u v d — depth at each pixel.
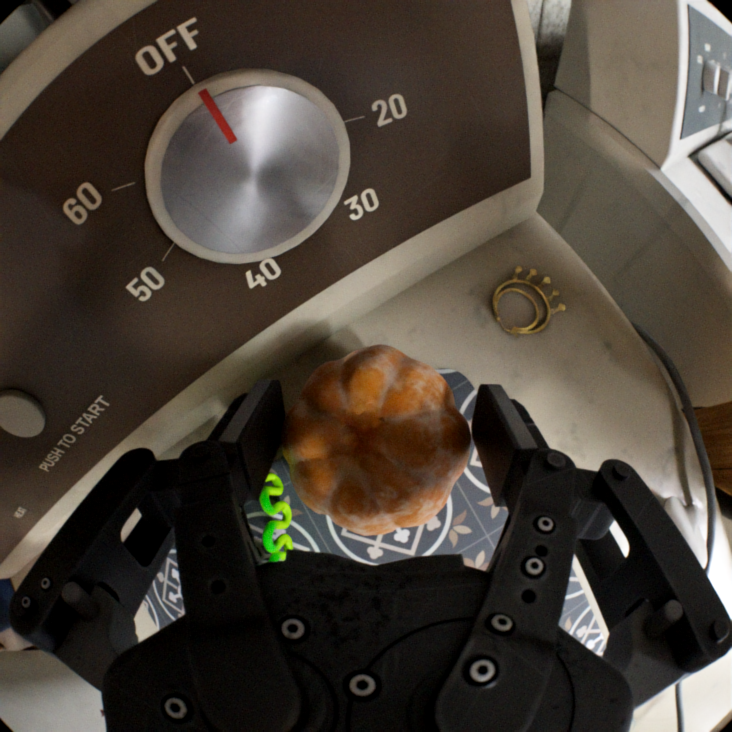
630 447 0.129
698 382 0.226
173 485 0.067
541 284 0.156
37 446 0.103
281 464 0.154
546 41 0.294
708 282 0.167
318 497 0.097
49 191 0.051
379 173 0.105
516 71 0.084
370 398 0.097
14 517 0.117
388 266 0.143
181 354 0.121
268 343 0.143
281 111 0.058
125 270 0.085
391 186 0.111
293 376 0.166
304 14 0.051
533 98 0.099
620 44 0.098
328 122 0.065
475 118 0.099
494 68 0.082
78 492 0.142
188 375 0.130
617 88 0.137
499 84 0.088
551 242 0.162
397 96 0.083
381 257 0.138
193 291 0.105
